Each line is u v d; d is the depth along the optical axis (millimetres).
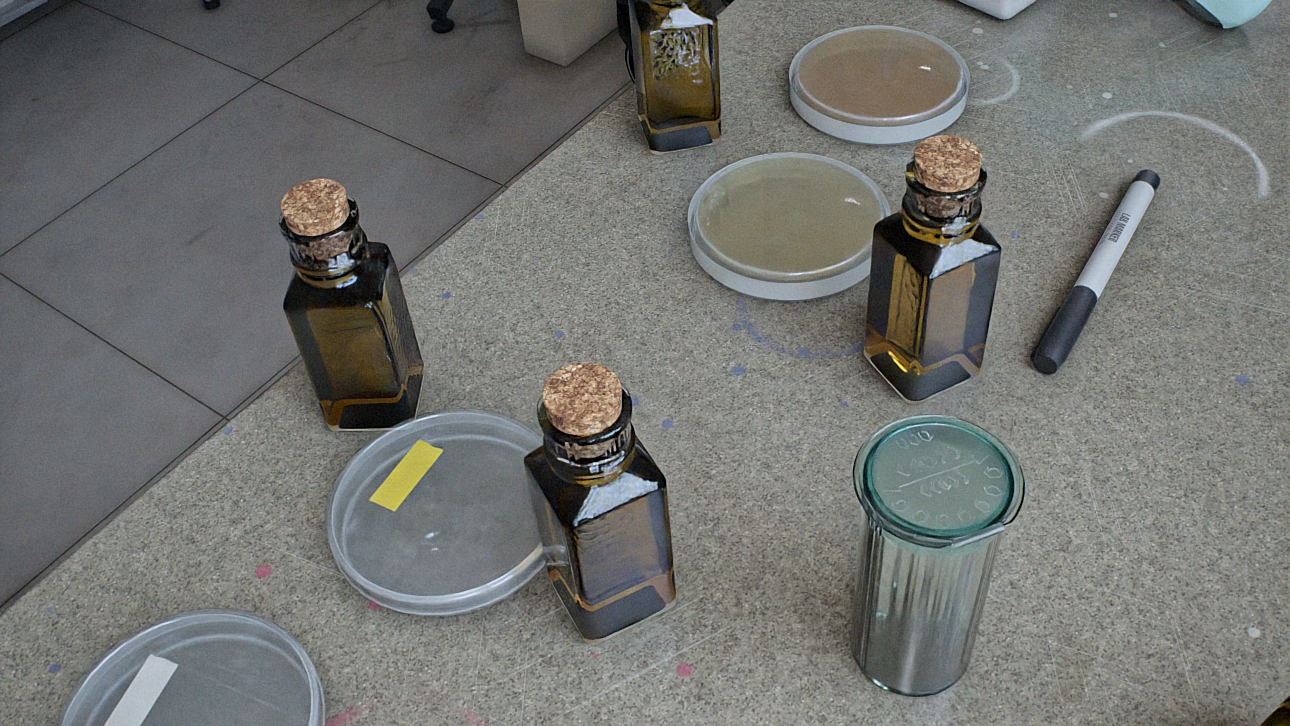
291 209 455
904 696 426
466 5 2480
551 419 385
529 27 2293
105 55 2450
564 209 614
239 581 476
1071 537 465
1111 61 670
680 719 426
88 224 2087
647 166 633
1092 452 492
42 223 2098
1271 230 572
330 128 2226
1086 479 483
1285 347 522
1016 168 613
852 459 497
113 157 2213
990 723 417
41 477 1712
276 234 2034
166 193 2130
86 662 456
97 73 2407
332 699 439
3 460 1738
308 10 2510
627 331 554
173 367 1841
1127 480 481
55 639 463
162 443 1741
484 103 2246
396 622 459
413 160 2145
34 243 2063
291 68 2368
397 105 2260
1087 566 456
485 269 588
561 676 440
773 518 480
